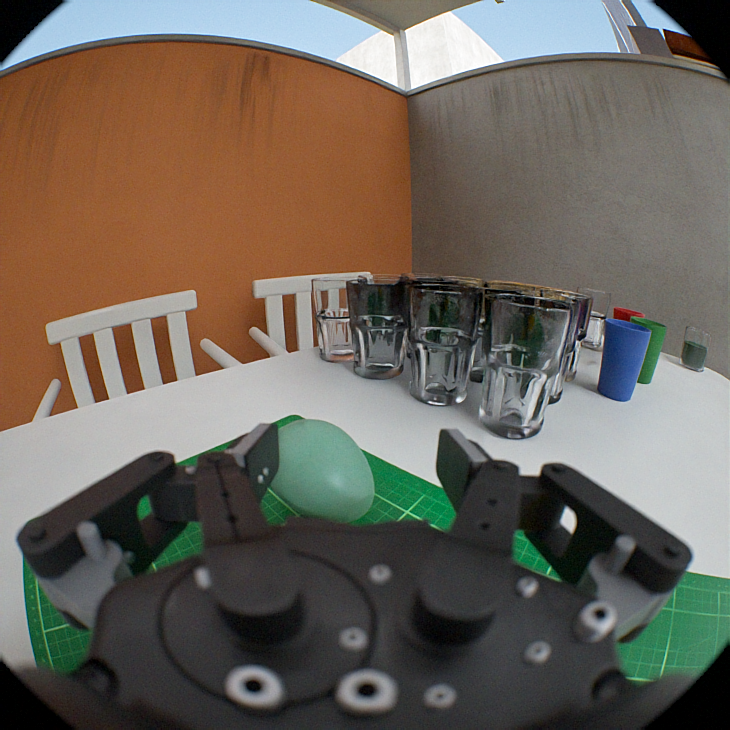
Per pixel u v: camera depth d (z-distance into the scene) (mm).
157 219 802
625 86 451
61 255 600
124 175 665
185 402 334
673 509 122
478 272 1337
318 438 164
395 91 1219
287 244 1155
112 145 587
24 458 173
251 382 395
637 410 273
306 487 150
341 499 147
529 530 72
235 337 1119
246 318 1129
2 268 434
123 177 665
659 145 480
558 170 880
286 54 816
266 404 335
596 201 805
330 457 157
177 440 256
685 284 598
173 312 751
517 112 896
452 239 1397
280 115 940
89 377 765
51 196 500
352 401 342
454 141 1197
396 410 320
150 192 751
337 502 147
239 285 1075
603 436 237
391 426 290
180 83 634
